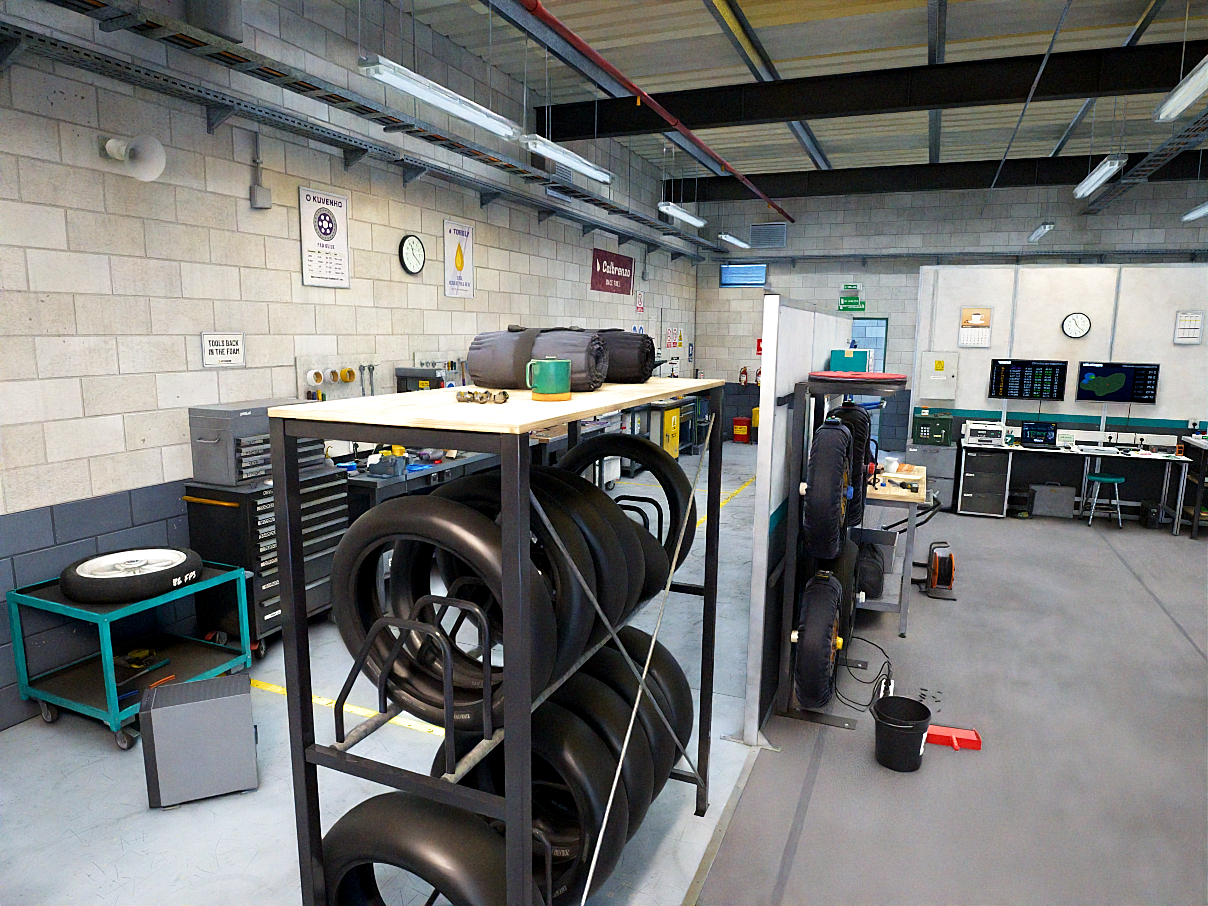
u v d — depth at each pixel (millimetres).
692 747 3418
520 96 7274
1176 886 2533
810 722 3647
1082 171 9094
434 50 6003
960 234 11437
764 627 3391
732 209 12701
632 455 2730
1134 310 7513
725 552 6479
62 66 3456
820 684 3364
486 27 5922
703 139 9409
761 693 3456
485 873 1662
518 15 5427
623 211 8535
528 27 5568
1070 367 7807
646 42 6207
